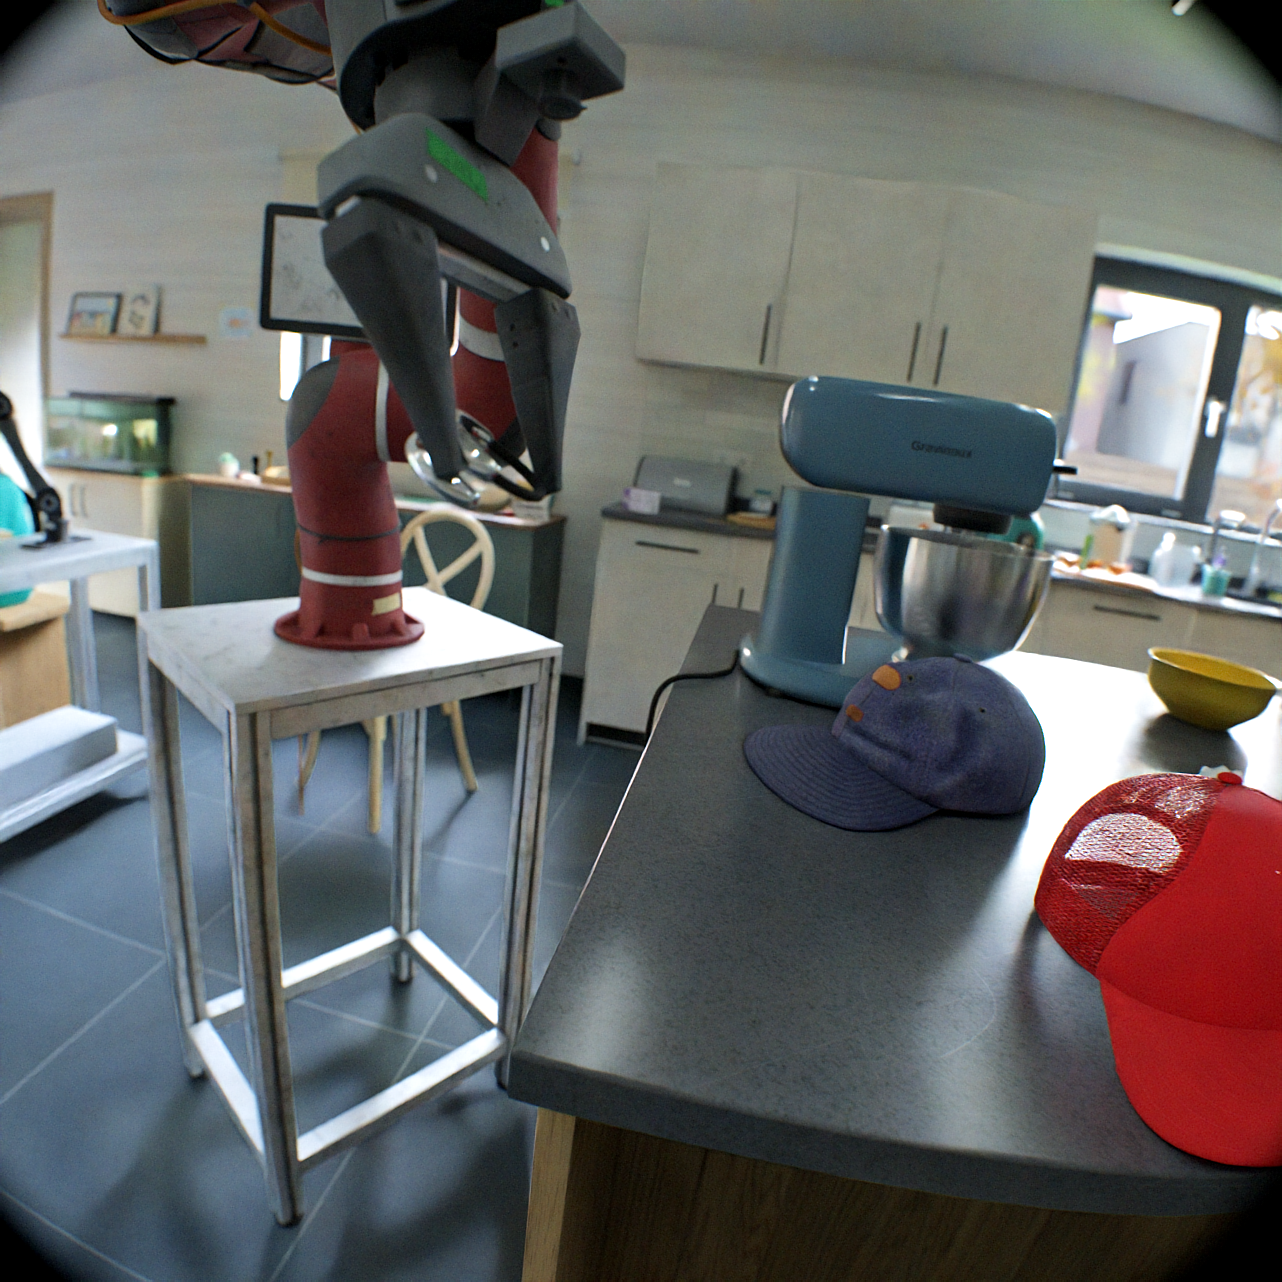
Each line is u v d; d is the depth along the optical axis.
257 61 0.423
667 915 0.424
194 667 0.851
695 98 2.771
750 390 2.999
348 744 2.631
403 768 1.410
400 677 0.917
